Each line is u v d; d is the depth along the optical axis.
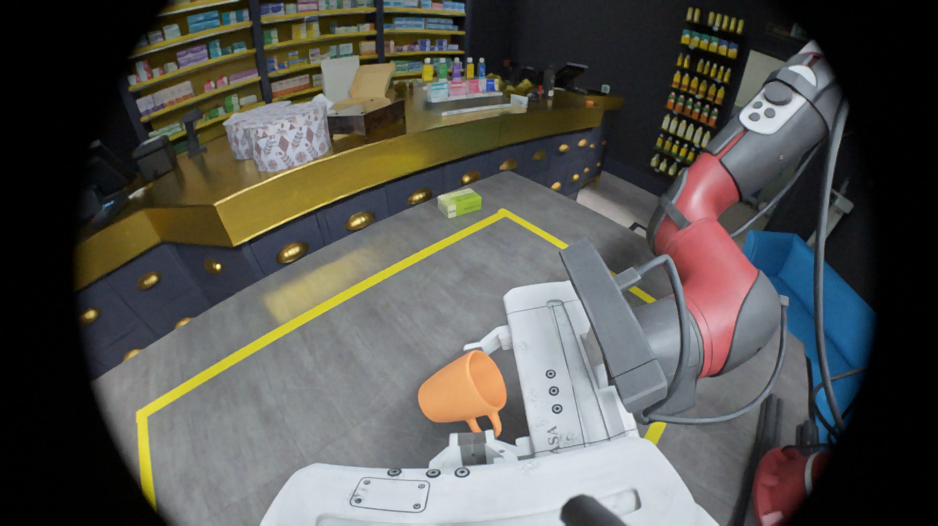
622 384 0.129
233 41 1.448
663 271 0.740
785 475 0.229
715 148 0.229
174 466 0.265
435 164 0.941
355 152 0.717
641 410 0.184
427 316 0.594
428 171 0.983
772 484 0.236
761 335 0.166
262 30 1.567
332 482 0.110
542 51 3.286
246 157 0.699
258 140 0.551
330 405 0.428
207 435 0.328
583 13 2.589
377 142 0.746
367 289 0.641
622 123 3.054
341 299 0.612
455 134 0.931
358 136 0.798
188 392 0.376
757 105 0.185
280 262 0.742
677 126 2.559
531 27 3.175
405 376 0.488
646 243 0.840
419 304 0.618
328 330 0.547
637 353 0.135
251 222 0.592
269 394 0.420
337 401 0.436
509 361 0.524
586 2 2.473
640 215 2.717
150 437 0.282
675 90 2.366
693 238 0.237
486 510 0.096
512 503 0.099
